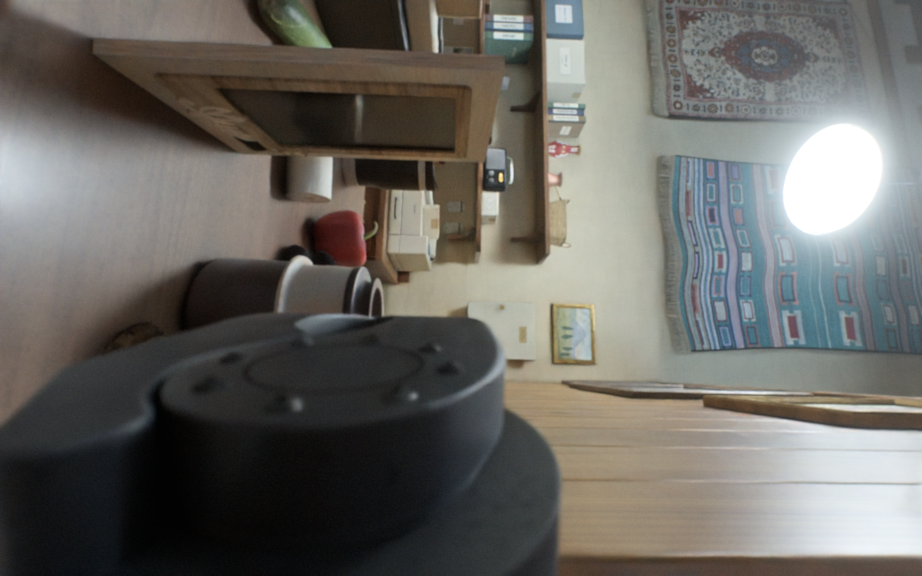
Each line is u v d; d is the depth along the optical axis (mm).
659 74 2723
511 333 2314
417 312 2416
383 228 1947
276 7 390
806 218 1566
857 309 2446
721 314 2427
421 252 2013
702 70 2740
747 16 2845
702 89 2707
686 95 2697
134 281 258
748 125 2735
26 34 190
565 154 2493
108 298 239
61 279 210
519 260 2500
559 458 301
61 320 211
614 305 2465
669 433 438
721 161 2612
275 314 105
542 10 2559
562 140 2489
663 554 147
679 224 2534
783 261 2474
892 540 162
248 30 388
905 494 226
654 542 155
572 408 710
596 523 173
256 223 413
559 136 2631
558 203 2348
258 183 415
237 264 323
